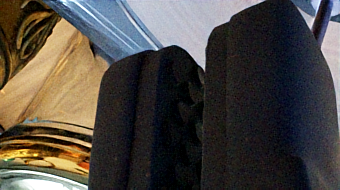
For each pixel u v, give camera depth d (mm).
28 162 187
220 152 79
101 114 92
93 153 90
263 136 77
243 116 79
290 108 78
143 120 88
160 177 84
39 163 185
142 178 83
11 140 193
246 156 76
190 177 91
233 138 78
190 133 94
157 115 88
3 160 194
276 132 76
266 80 80
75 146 183
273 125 77
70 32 265
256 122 78
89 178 88
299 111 79
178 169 87
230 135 79
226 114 81
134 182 83
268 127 77
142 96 90
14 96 318
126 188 84
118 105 91
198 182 93
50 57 283
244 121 79
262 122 78
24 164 188
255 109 79
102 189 85
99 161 88
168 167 87
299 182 71
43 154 185
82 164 181
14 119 335
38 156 186
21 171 190
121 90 92
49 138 186
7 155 193
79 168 181
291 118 78
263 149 75
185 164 90
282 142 76
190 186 89
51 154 184
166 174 86
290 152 75
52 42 274
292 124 78
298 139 77
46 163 184
